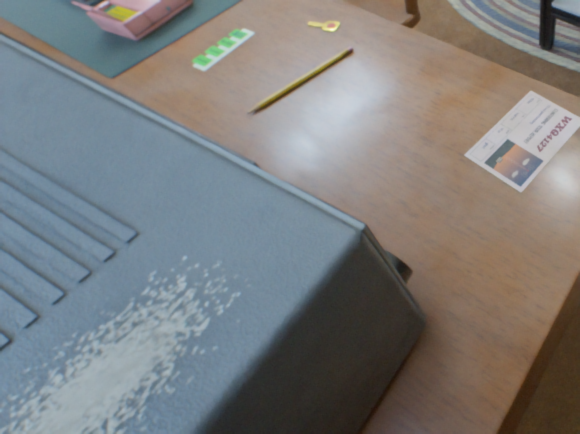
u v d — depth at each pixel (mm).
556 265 461
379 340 323
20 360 206
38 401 197
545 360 861
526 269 458
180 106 579
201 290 226
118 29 635
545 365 949
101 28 662
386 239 475
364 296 276
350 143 549
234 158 279
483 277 452
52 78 310
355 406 331
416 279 450
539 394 1054
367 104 587
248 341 212
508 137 558
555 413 1032
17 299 222
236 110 577
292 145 545
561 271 457
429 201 503
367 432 372
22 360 206
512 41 1786
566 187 517
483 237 478
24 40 645
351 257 244
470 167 531
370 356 320
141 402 196
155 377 203
